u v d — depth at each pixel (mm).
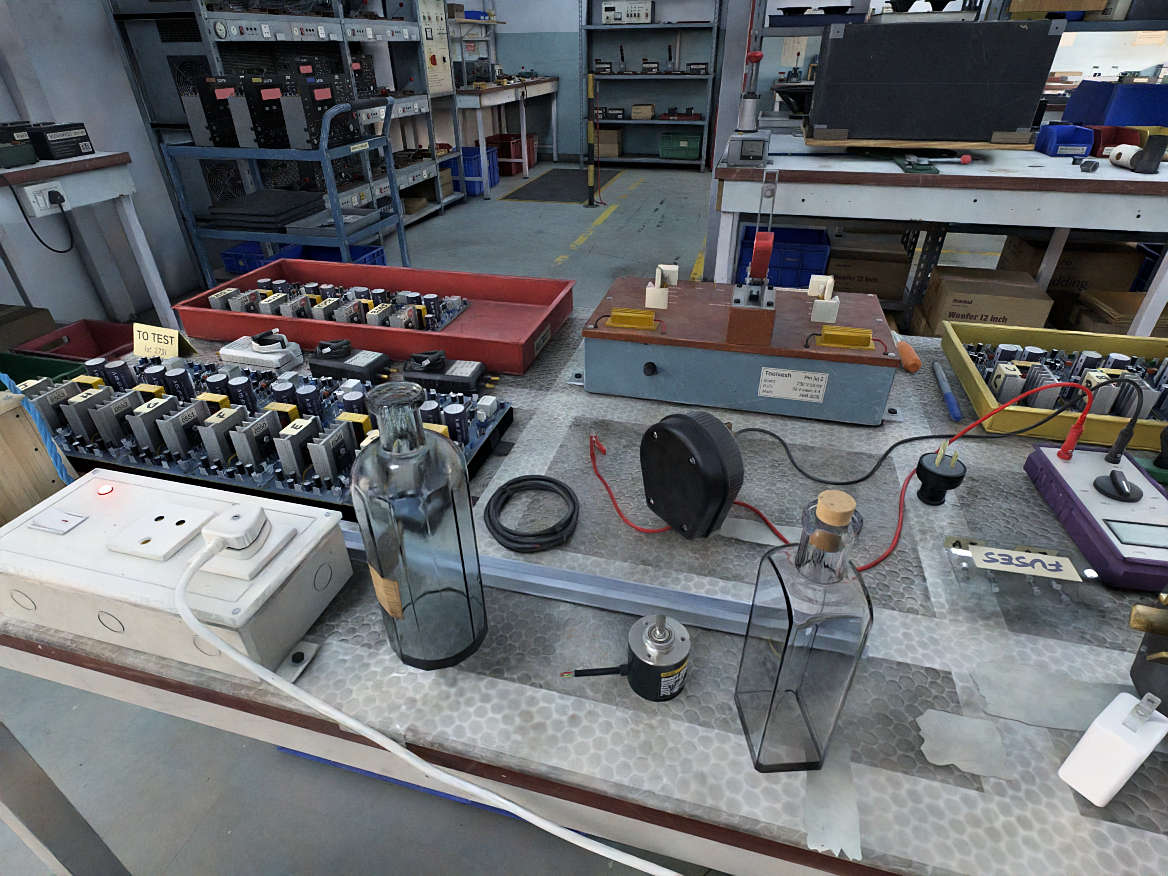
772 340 688
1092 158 1947
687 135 6449
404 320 873
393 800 1094
